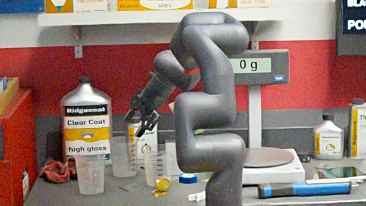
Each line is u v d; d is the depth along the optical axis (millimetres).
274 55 3072
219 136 2439
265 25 3310
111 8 3294
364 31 3176
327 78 3347
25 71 3333
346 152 3317
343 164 3160
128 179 3049
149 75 2961
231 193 2441
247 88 3351
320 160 3220
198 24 2513
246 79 3086
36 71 3333
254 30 3255
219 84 2435
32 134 3280
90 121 3182
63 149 3212
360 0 3156
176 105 2433
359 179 2936
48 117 3364
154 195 2867
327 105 3365
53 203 2805
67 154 3203
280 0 3294
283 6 3251
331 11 3302
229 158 2421
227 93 2439
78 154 3124
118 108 3361
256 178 2917
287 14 3060
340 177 2960
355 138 3214
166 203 2784
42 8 3271
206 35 2481
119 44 3318
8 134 2833
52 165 3091
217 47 2453
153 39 3316
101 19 3058
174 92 3352
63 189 2950
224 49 2514
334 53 3330
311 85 3351
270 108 3365
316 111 3369
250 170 2926
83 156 3202
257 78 3086
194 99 2422
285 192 2806
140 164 3231
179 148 2419
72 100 3169
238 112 3367
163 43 3319
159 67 2839
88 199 2840
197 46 2453
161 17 3058
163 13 3056
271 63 3077
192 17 2604
